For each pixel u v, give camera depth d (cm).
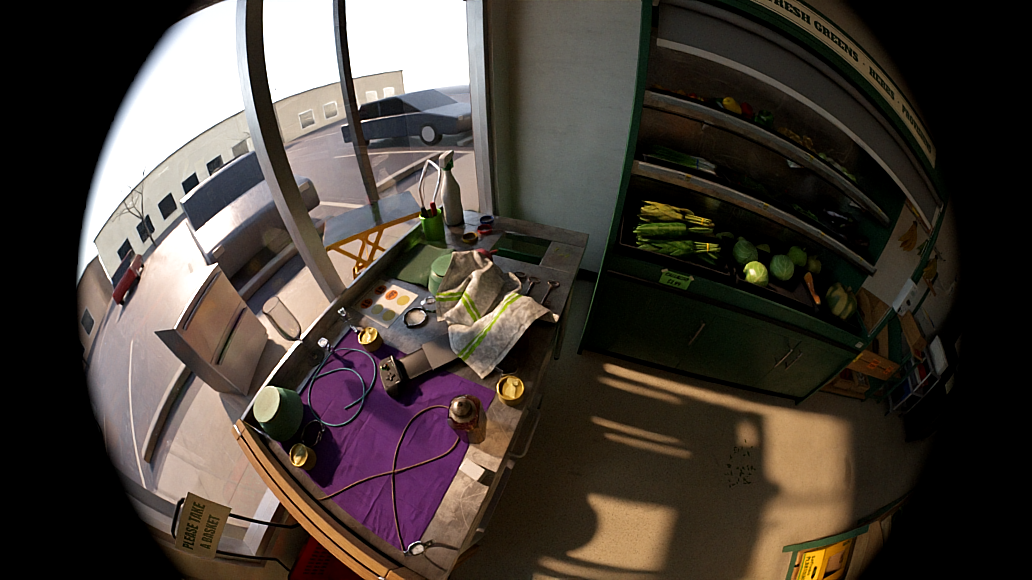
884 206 45.5
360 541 28.2
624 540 84.1
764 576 41.4
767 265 115.3
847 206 74.9
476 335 58.1
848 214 72.9
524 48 107.7
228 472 77.5
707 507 87.7
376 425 47.5
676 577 63.1
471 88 113.5
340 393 51.8
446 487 39.9
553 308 71.3
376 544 29.8
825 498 57.8
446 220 100.0
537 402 117.4
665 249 104.9
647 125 115.3
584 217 173.1
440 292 66.8
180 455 61.2
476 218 105.6
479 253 74.2
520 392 51.4
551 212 179.9
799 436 99.8
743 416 121.0
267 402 38.8
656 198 142.0
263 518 41.0
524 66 115.9
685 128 107.3
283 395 42.1
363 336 60.2
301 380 52.9
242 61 19.5
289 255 256.6
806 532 48.2
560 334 138.8
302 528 53.5
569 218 178.0
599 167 145.5
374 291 76.0
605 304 127.9
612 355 157.9
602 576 71.6
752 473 94.0
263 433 40.6
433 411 50.8
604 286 120.6
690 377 145.3
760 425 114.0
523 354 61.3
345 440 44.1
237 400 117.8
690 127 105.7
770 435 107.4
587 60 103.2
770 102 72.6
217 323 102.0
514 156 159.9
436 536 33.0
